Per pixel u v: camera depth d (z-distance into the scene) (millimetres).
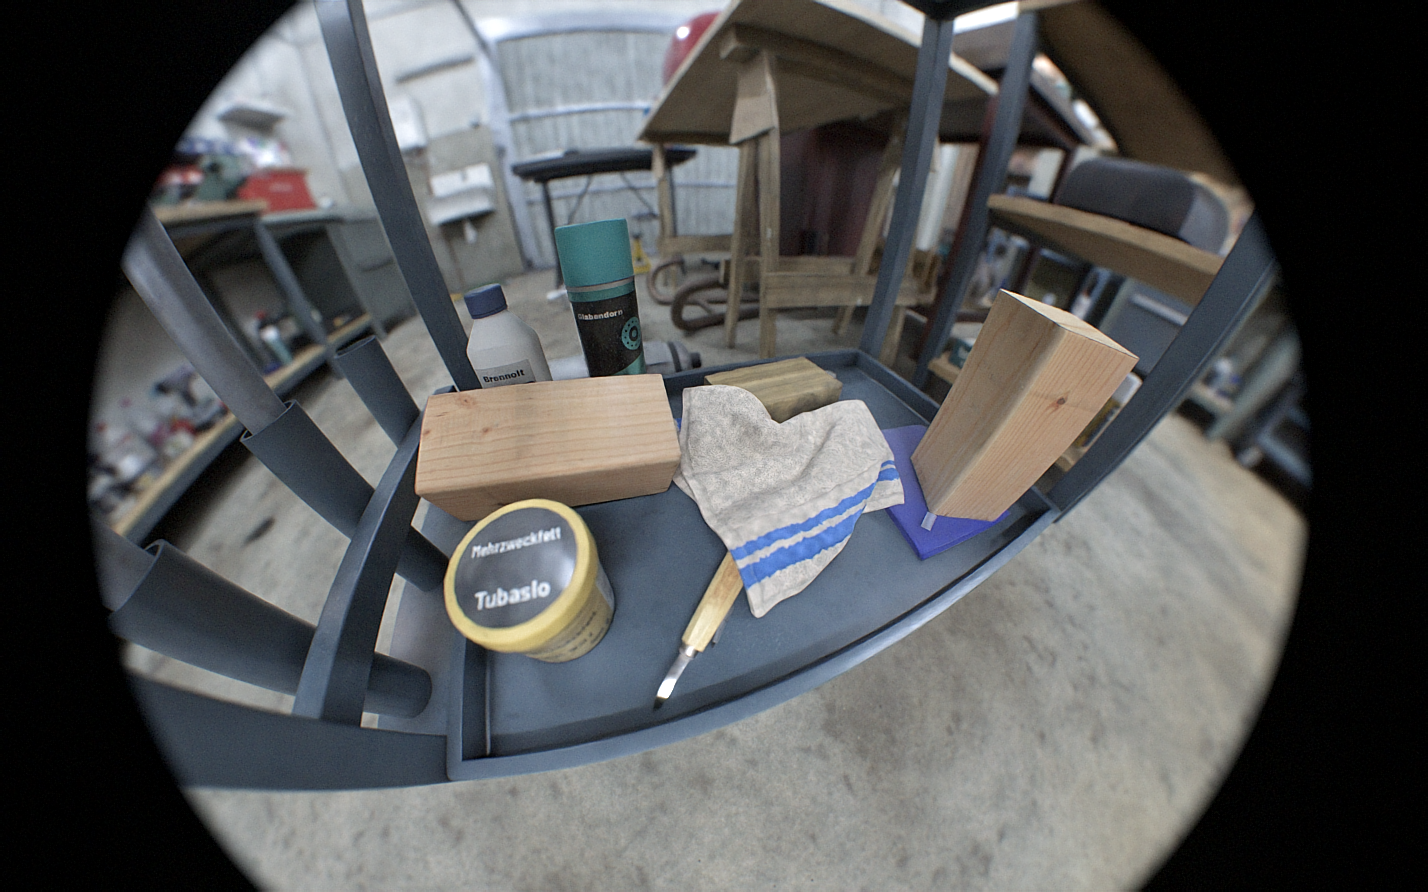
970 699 253
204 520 412
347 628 114
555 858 168
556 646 159
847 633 206
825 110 638
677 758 246
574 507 300
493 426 206
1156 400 131
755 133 430
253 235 542
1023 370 159
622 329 263
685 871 168
